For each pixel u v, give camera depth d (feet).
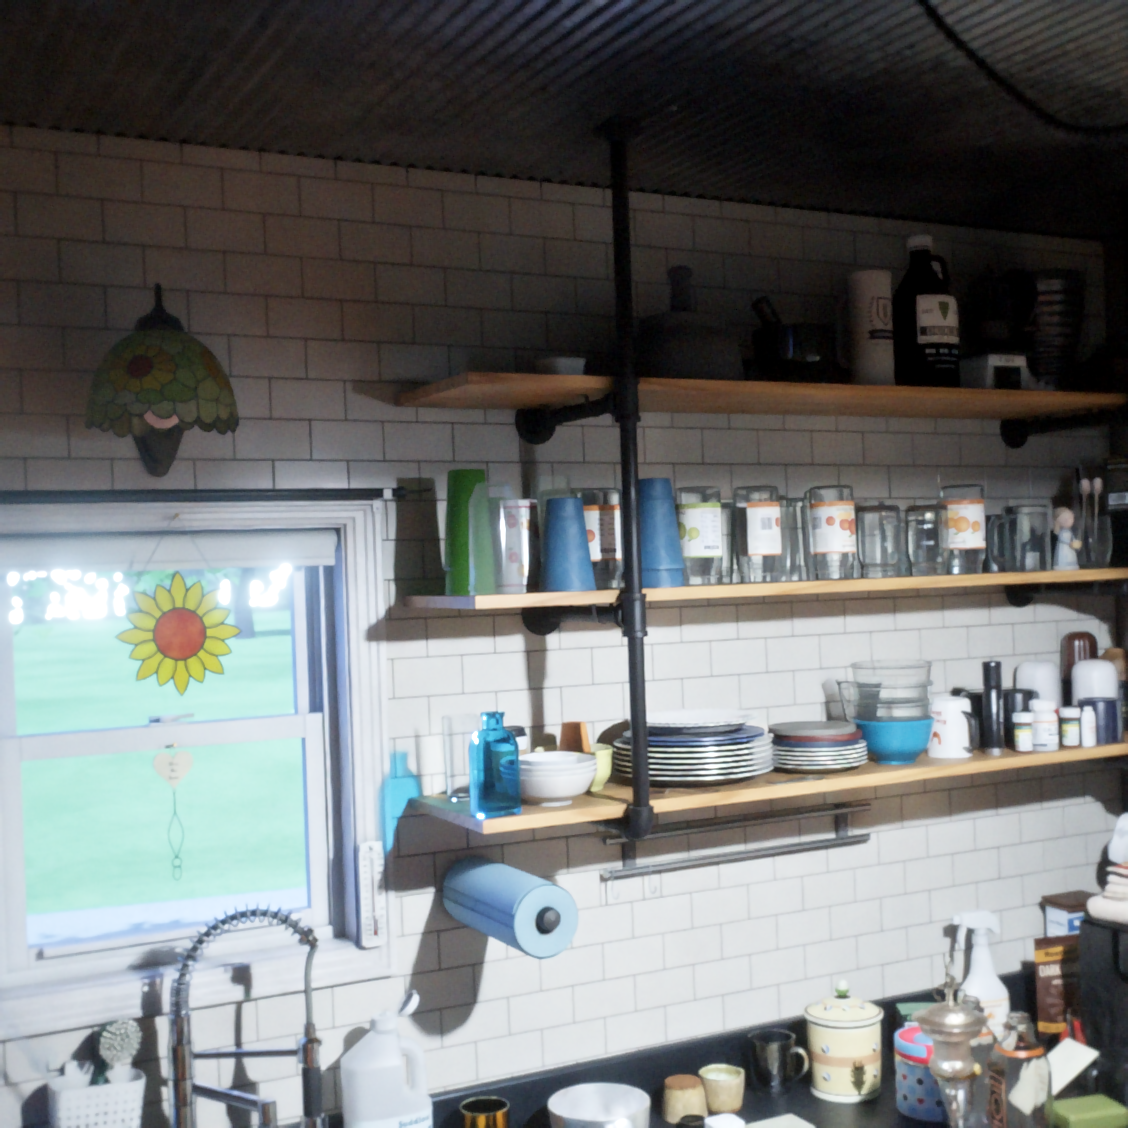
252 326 7.692
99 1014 7.241
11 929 7.316
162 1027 7.430
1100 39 6.483
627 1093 8.221
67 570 7.277
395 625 8.034
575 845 8.525
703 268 8.987
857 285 8.552
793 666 9.253
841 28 6.179
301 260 7.824
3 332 7.129
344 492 7.677
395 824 8.019
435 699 8.138
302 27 6.005
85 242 7.313
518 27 6.051
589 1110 8.265
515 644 8.367
